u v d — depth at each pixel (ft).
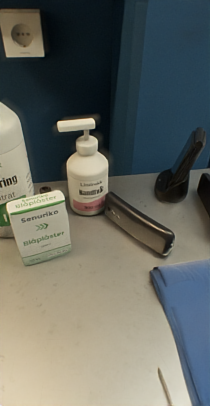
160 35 1.412
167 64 1.514
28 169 1.299
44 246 1.254
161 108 1.679
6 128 1.083
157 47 1.447
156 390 0.935
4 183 1.194
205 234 1.474
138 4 1.337
